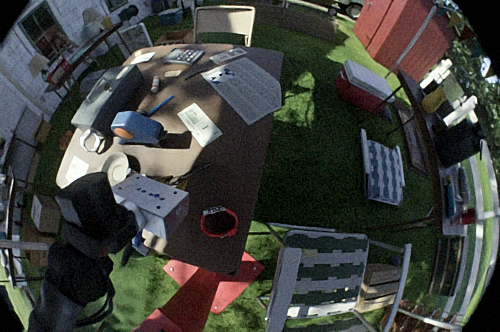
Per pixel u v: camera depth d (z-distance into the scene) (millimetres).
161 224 201
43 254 598
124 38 1344
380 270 633
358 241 585
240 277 881
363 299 571
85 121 336
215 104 446
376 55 1733
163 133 357
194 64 519
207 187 366
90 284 81
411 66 1410
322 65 1576
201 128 417
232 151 396
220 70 496
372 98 1165
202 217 311
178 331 227
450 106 355
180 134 412
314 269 555
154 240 322
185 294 415
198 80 484
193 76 493
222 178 374
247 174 377
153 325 225
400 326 354
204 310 382
